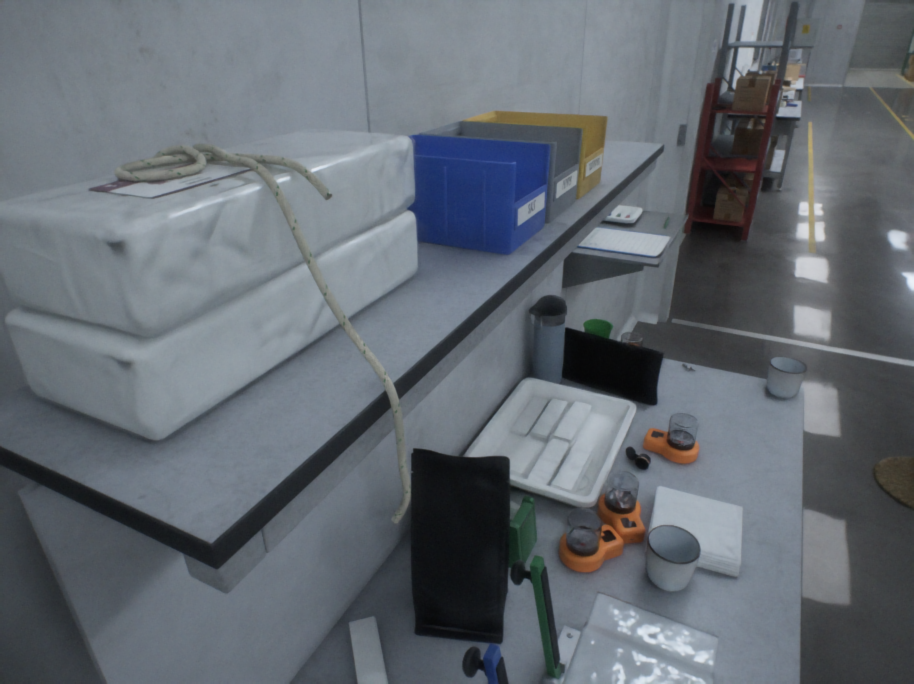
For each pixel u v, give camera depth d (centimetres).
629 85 257.0
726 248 488.3
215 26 71.3
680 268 450.7
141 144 65.9
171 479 43.2
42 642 66.8
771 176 645.7
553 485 126.1
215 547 38.0
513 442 144.7
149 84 65.4
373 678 91.7
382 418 56.0
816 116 1125.4
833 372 316.0
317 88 88.6
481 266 79.9
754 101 470.3
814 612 188.9
